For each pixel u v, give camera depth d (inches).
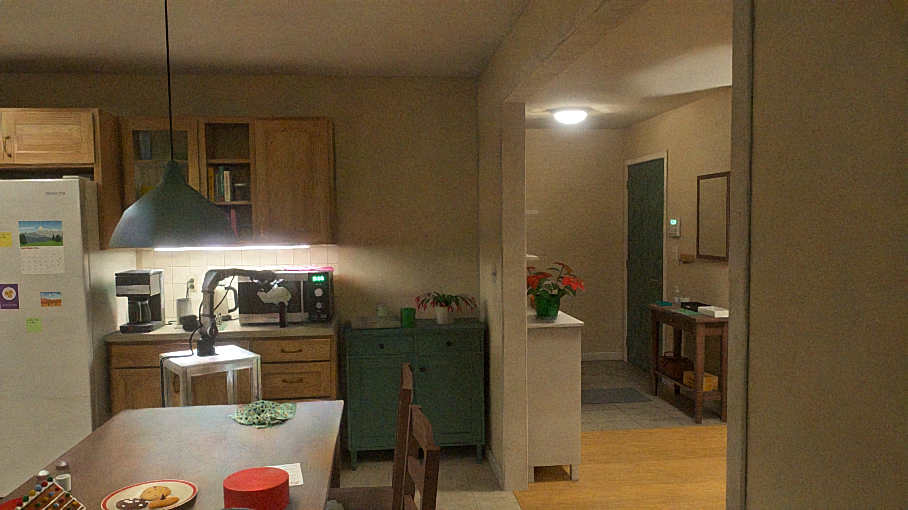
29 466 139.32
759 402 47.97
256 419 99.27
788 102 43.86
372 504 99.65
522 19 121.28
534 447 152.34
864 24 36.93
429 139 174.68
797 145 43.02
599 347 285.02
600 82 184.34
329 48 144.31
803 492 43.17
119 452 89.15
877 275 36.37
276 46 142.07
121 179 155.65
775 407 46.04
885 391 35.97
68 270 137.56
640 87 192.18
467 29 131.43
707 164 209.09
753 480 48.96
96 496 74.76
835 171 39.51
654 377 226.25
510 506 140.91
